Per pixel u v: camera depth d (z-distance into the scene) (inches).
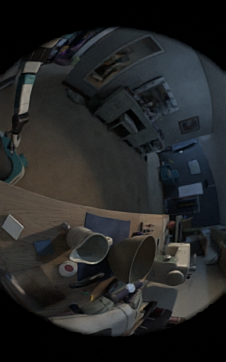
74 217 8.26
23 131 22.09
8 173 13.45
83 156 44.98
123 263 6.47
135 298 2.18
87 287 6.02
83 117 48.69
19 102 5.16
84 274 6.66
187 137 76.93
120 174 65.22
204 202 96.41
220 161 58.79
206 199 95.13
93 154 50.27
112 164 60.90
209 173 99.55
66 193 35.17
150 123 56.03
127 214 14.58
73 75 31.13
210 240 34.58
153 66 23.19
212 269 9.26
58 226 6.83
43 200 6.39
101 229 10.24
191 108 44.71
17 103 5.09
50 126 32.19
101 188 50.05
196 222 96.13
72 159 39.98
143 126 64.06
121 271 6.05
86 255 5.88
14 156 15.36
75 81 36.52
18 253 3.12
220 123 33.10
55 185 32.17
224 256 8.36
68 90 39.73
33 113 24.54
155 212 104.75
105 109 49.41
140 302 2.12
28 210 5.16
